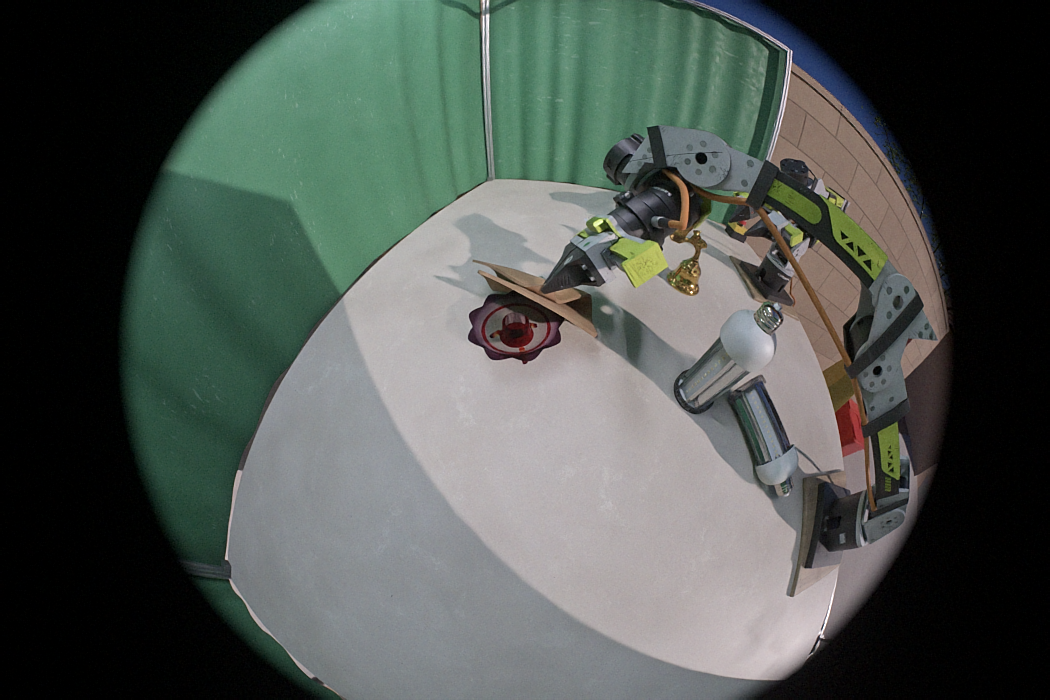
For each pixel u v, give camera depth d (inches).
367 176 12.61
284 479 6.33
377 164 12.82
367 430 8.79
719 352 7.40
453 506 7.29
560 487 7.90
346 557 5.04
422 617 4.10
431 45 7.68
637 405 9.91
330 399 9.50
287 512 5.33
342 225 12.58
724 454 8.17
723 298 14.93
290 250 8.89
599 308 13.51
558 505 7.48
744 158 3.68
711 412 9.52
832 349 32.54
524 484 7.97
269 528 4.25
